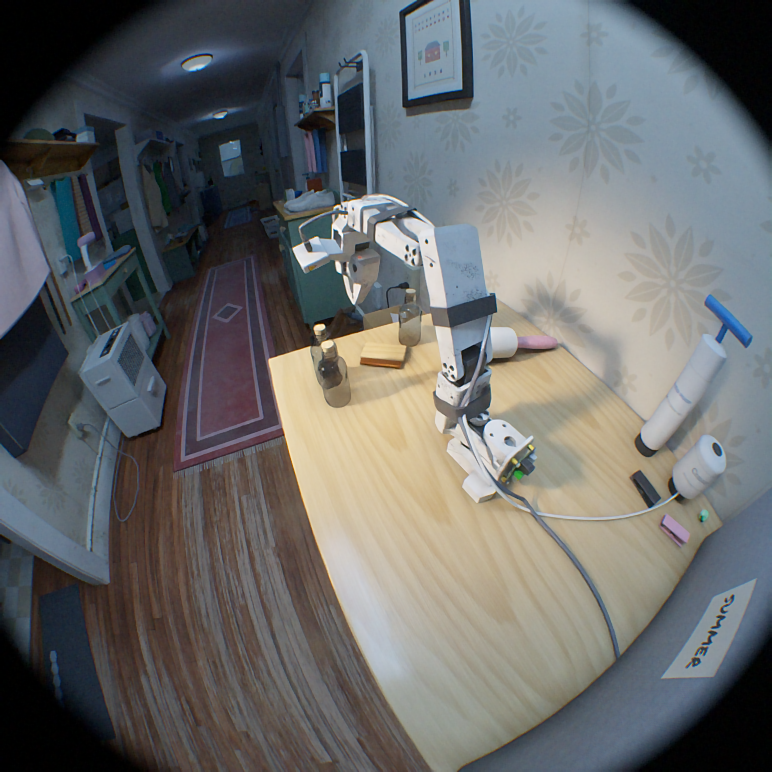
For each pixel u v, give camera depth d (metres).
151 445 1.266
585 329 0.472
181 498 1.071
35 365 0.576
